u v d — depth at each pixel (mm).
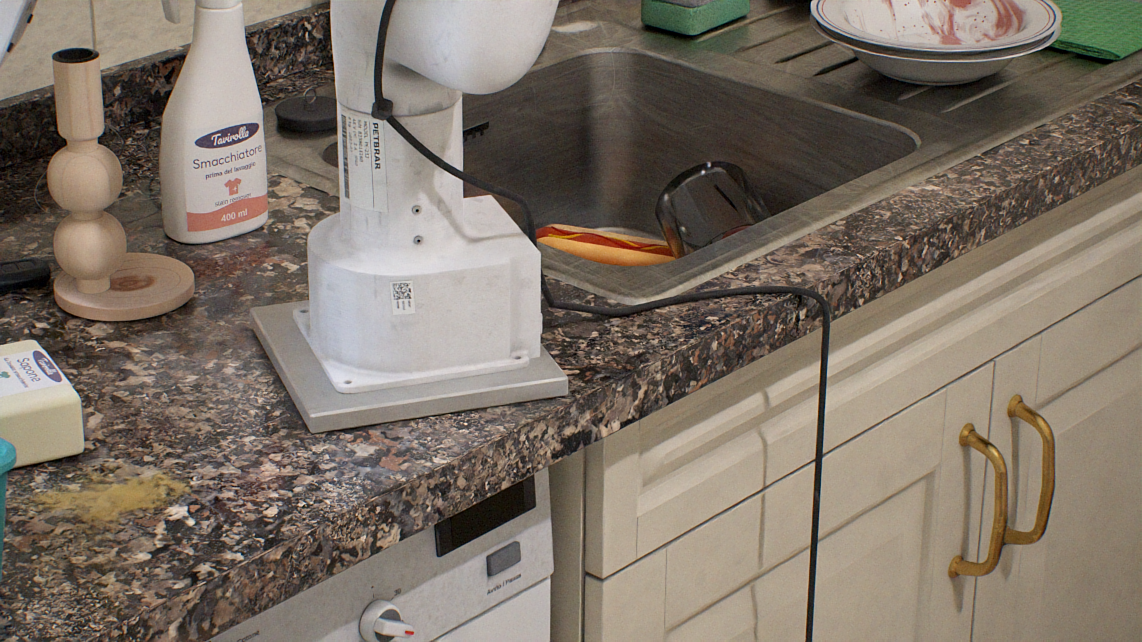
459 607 1708
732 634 1938
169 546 1457
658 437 1796
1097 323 2240
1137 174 2215
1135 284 2274
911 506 2095
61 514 1490
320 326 1636
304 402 1595
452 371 1624
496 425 1598
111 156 1718
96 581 1421
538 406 1623
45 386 1548
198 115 1821
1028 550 2281
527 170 2239
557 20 2336
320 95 2146
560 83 2246
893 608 2114
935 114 2132
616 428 1675
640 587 1822
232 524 1481
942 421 2083
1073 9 2350
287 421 1601
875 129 2105
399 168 1583
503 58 1477
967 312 2076
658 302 1758
